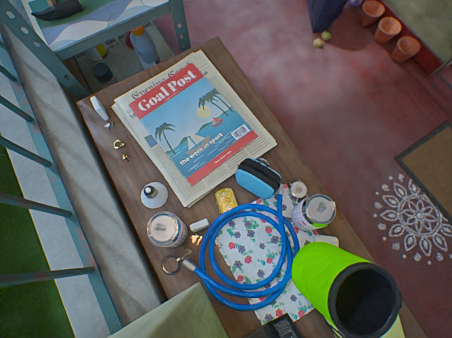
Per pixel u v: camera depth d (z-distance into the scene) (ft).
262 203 2.137
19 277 1.166
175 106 2.324
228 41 5.565
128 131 2.327
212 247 2.008
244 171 1.865
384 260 4.322
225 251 2.035
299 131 4.976
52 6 2.093
